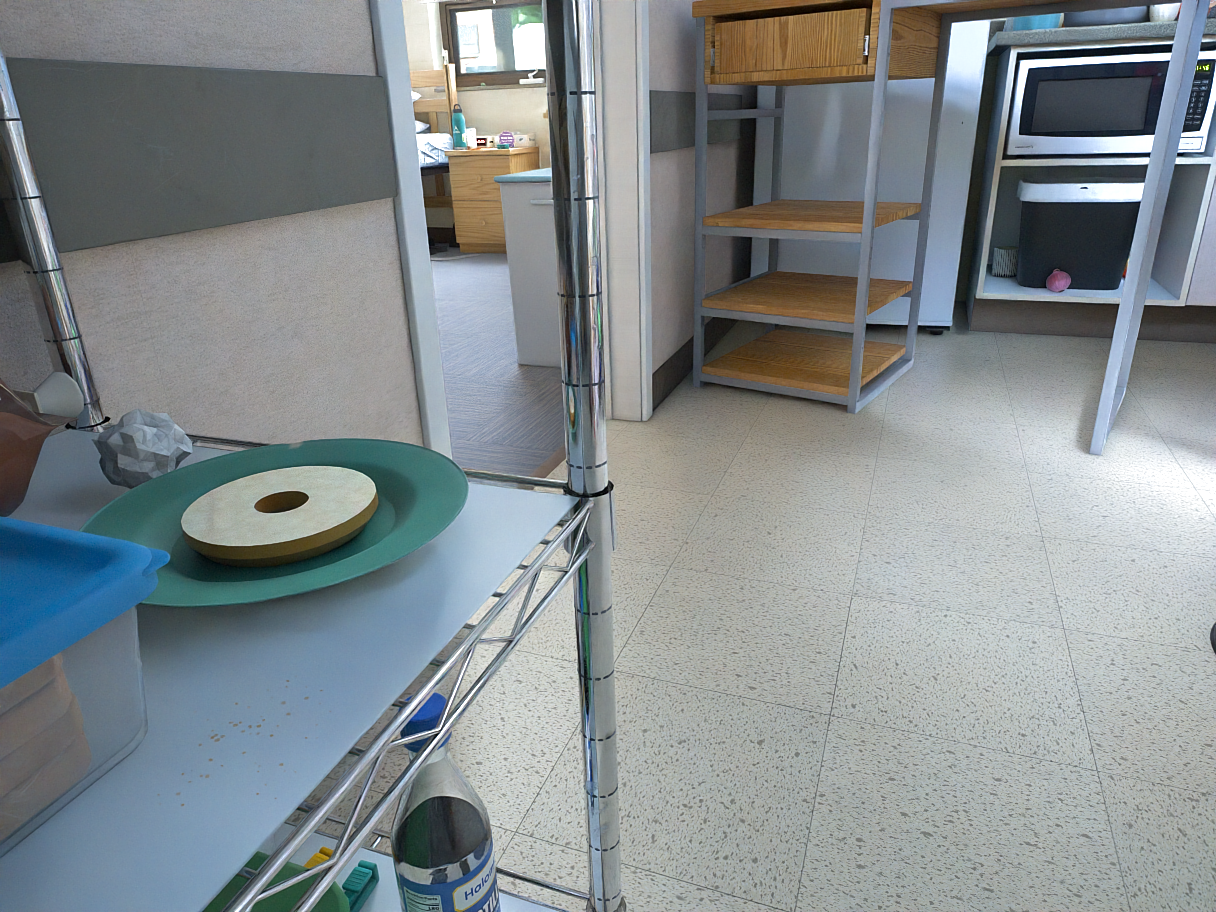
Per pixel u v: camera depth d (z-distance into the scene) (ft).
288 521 1.382
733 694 3.659
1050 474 5.704
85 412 2.086
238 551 1.313
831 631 4.076
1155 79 7.743
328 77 2.911
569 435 1.588
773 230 6.838
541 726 3.508
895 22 6.139
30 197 1.897
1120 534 4.887
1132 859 2.798
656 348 7.153
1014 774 3.170
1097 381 7.550
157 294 2.409
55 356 2.023
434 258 15.616
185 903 0.793
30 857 0.850
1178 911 2.614
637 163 6.187
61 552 0.958
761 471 5.915
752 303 7.221
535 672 3.852
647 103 6.117
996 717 3.467
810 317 6.916
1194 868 2.758
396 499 1.564
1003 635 3.999
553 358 8.507
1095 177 9.026
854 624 4.125
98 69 2.117
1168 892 2.678
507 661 3.937
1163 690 3.590
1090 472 5.713
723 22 6.721
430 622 1.226
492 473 1.752
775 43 6.329
